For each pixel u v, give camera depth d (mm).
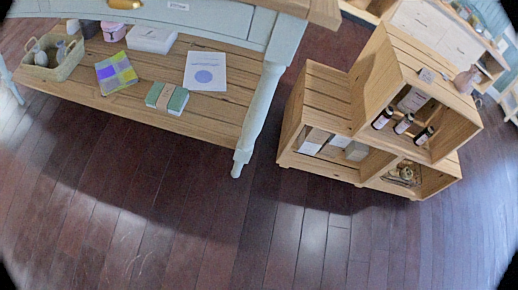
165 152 1093
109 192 936
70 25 995
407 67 649
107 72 952
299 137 1195
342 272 973
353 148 1159
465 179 1468
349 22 2146
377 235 1098
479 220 1299
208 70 1059
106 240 832
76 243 781
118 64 985
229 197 1056
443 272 1039
